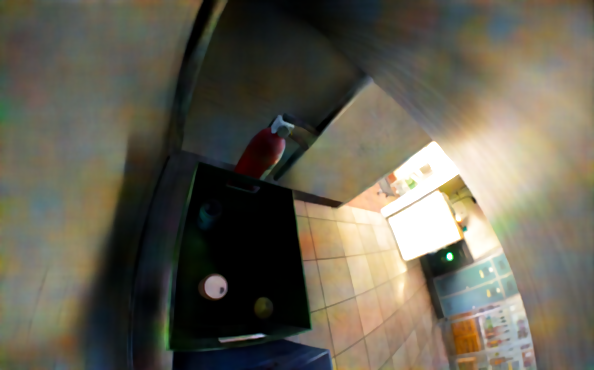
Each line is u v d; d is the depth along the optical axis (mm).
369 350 739
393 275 1361
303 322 320
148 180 451
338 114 553
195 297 361
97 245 172
